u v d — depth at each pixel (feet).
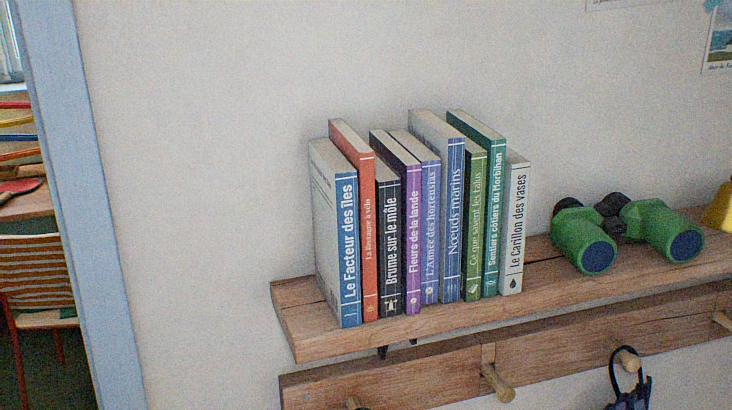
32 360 9.863
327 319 2.585
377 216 2.427
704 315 3.608
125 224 2.590
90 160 2.417
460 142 2.409
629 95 3.058
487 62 2.788
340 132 2.476
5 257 7.619
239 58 2.485
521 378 3.381
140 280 2.693
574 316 3.409
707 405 4.064
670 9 2.953
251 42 2.476
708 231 3.141
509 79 2.847
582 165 3.126
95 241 2.533
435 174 2.448
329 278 2.583
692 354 3.850
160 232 2.643
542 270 2.868
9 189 9.128
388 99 2.719
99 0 2.276
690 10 2.986
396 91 2.716
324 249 2.590
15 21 2.220
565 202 3.090
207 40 2.428
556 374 3.443
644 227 2.964
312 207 2.680
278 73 2.548
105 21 2.306
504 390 3.105
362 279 2.484
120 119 2.440
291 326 2.550
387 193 2.383
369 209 2.379
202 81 2.476
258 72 2.524
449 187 2.465
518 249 2.630
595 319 3.384
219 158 2.603
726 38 3.094
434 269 2.603
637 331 3.502
